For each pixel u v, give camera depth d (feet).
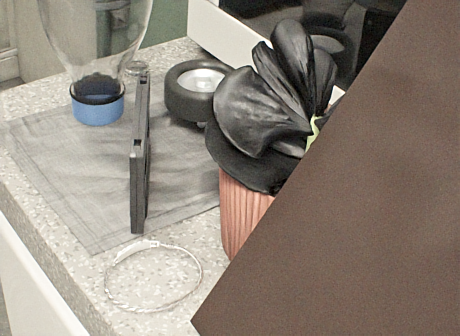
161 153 1.894
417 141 1.137
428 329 1.081
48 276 1.701
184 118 1.878
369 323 1.150
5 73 7.718
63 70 6.771
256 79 1.487
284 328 1.256
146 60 2.264
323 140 1.254
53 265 1.636
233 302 1.337
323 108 1.476
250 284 1.317
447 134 1.104
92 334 1.568
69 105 2.041
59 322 1.784
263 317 1.288
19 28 7.421
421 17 1.156
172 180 1.812
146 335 1.438
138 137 1.578
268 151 1.513
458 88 1.100
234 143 1.431
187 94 1.842
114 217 1.695
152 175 1.822
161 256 1.614
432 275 1.090
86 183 1.783
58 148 1.884
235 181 1.448
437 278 1.084
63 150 1.879
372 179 1.182
